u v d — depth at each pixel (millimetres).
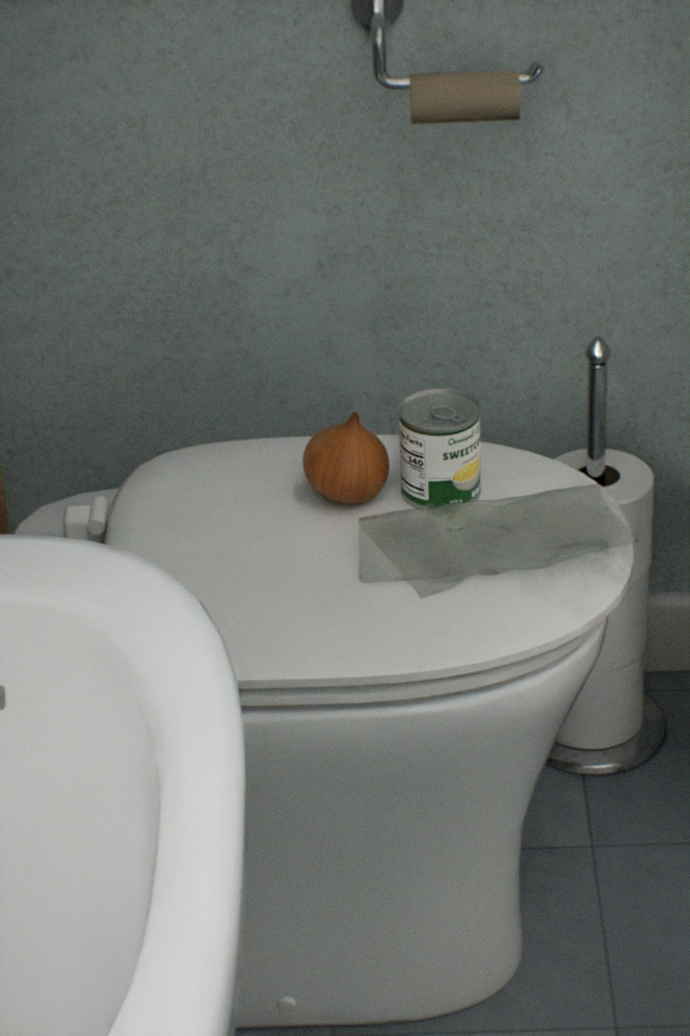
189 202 2439
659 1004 2286
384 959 2236
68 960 1328
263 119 2394
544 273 2480
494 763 2088
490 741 2055
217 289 2488
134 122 2395
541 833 2494
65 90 2378
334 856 2152
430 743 2031
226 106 2387
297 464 2233
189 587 2075
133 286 2486
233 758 1274
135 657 1351
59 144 2407
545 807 2528
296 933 2218
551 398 2554
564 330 2513
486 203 2440
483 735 2043
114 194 2434
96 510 2199
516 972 2329
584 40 2352
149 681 1333
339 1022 2273
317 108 2388
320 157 2414
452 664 1986
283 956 2233
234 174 2423
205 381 2543
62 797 1398
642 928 2372
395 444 2259
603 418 2426
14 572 1421
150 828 1301
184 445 2582
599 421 2425
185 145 2407
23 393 2550
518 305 2498
